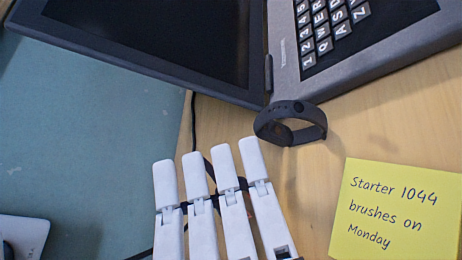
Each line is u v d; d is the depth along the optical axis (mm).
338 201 202
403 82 205
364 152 209
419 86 195
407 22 194
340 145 227
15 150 305
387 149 197
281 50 294
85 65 389
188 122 459
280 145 258
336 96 247
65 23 197
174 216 146
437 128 178
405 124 193
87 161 358
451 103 176
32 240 262
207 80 245
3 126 303
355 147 216
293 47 281
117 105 409
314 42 259
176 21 254
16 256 251
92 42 203
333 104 246
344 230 191
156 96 466
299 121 271
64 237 319
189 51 247
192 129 428
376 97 217
